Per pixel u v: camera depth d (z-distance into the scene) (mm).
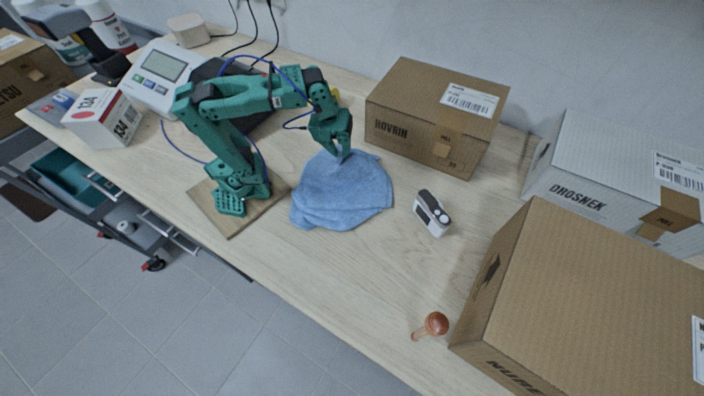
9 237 1477
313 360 1155
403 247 491
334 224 508
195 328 1225
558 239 348
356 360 1154
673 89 473
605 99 535
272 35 873
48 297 1302
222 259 987
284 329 1221
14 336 1209
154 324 1234
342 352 1171
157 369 1139
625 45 464
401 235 504
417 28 623
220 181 491
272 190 549
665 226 426
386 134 582
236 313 1259
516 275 323
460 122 497
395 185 567
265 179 494
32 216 1536
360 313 429
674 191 423
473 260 477
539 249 341
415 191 558
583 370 270
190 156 609
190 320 1243
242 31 932
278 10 789
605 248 341
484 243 494
